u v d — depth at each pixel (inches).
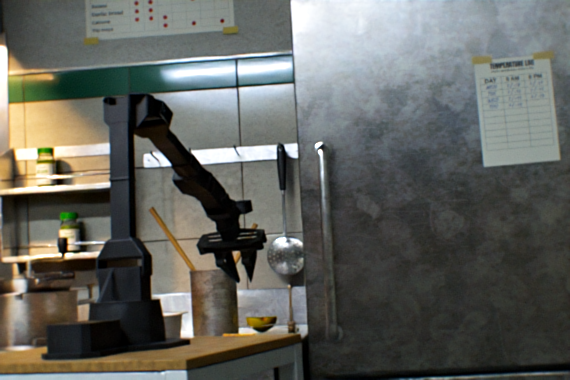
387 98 77.53
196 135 106.94
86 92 108.45
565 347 74.83
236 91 106.91
